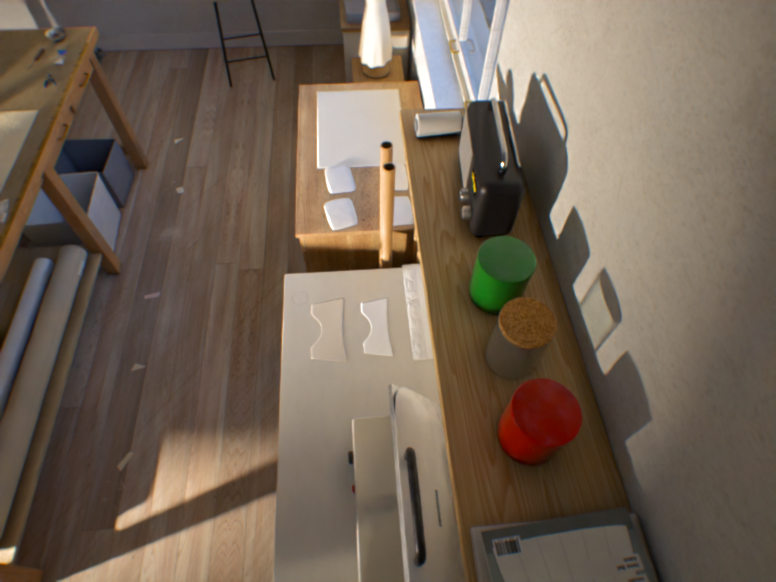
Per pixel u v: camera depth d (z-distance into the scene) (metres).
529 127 1.088
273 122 3.673
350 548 1.405
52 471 2.317
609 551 0.677
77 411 2.473
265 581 2.092
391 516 1.373
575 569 0.664
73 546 2.150
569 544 0.681
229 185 3.322
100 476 2.308
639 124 0.675
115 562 2.121
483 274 0.858
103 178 2.987
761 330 0.490
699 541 0.601
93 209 2.796
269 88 3.891
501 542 0.681
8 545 1.971
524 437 0.706
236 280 2.912
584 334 0.878
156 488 2.284
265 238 3.086
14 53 2.563
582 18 0.819
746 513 0.523
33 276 2.554
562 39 0.899
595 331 0.836
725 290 0.535
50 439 2.397
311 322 1.796
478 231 0.995
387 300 1.852
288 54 4.139
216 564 2.123
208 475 2.319
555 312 0.937
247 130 3.621
